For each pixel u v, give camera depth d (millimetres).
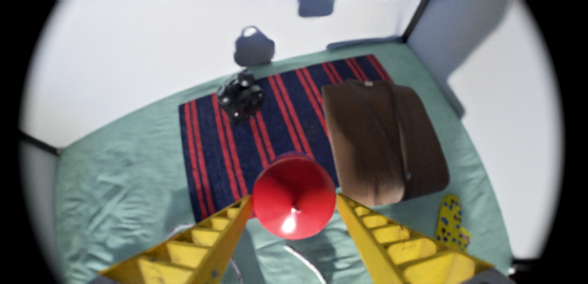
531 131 235
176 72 398
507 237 310
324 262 319
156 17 261
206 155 388
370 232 80
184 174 375
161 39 306
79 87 278
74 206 322
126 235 315
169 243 69
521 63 220
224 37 370
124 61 301
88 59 245
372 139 360
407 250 68
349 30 467
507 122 296
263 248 327
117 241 307
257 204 142
